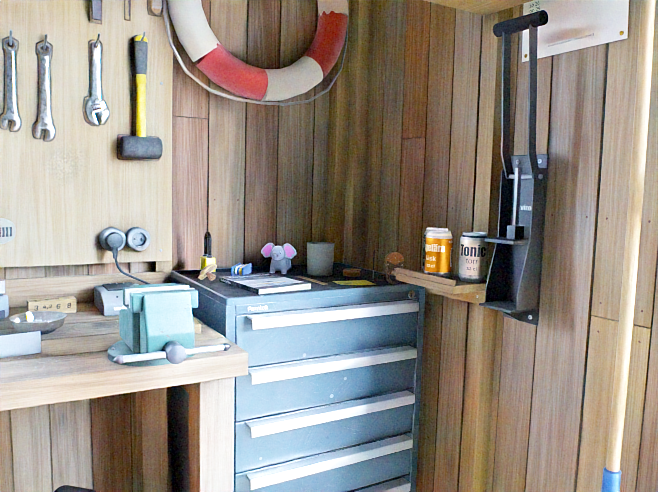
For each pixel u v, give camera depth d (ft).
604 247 3.796
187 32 4.923
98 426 5.277
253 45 5.692
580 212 3.934
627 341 3.298
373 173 6.038
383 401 4.770
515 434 4.479
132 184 5.031
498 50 4.351
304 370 4.345
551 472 4.186
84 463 5.240
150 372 3.272
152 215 5.147
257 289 4.467
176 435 5.315
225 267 5.772
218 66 5.072
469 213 4.853
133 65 4.936
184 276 5.005
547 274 4.184
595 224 3.846
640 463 3.593
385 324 4.841
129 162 5.000
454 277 4.616
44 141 4.638
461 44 4.874
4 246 4.561
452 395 5.086
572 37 3.934
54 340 3.698
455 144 4.974
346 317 4.495
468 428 4.708
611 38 3.684
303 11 5.933
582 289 3.935
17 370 3.087
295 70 5.467
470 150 4.822
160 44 5.035
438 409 5.251
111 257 4.999
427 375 5.373
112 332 3.946
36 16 4.515
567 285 4.039
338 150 6.131
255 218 5.885
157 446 5.100
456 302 5.016
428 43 5.236
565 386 4.070
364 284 5.036
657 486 3.498
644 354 3.572
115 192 4.964
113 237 4.803
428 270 4.486
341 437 4.721
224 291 4.534
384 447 4.823
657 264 3.502
